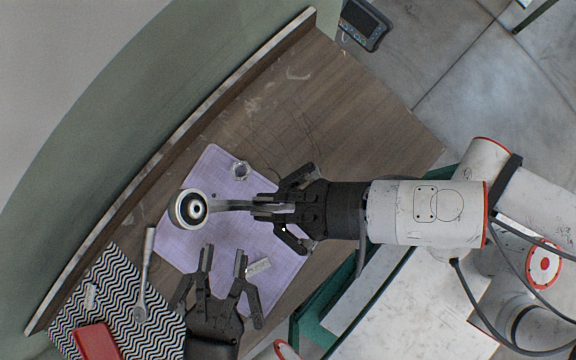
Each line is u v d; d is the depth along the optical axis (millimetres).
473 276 790
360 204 377
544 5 1338
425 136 781
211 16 485
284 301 766
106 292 762
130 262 766
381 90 784
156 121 616
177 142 704
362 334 784
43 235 525
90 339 752
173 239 766
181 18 431
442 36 1711
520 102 1700
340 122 781
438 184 354
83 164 501
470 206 321
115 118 491
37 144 364
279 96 783
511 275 609
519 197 385
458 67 1704
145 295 763
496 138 1690
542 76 1708
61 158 434
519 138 1691
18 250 472
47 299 682
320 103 782
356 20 1326
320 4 767
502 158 418
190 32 478
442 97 1697
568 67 1713
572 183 1684
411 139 780
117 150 570
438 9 1718
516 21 1721
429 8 1717
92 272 764
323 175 776
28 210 435
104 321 759
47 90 317
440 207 336
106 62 375
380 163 778
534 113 1698
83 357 730
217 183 771
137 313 738
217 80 694
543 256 581
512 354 1644
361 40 1386
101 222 690
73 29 285
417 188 359
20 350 752
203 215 392
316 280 768
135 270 765
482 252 757
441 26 1713
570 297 1657
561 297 1657
